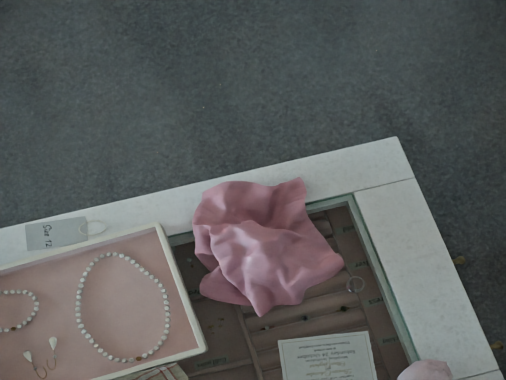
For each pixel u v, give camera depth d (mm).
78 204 1843
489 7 2004
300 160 886
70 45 2009
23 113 1940
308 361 801
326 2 2029
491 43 1964
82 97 1951
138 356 800
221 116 1916
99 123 1921
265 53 1978
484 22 1988
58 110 1939
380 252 842
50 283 837
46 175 1874
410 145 1867
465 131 1876
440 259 837
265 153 1874
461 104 1903
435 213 1801
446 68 1942
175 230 860
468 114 1892
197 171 1863
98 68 1980
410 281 829
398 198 865
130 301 826
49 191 1858
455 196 1815
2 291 836
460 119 1888
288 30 2001
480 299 1722
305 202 868
